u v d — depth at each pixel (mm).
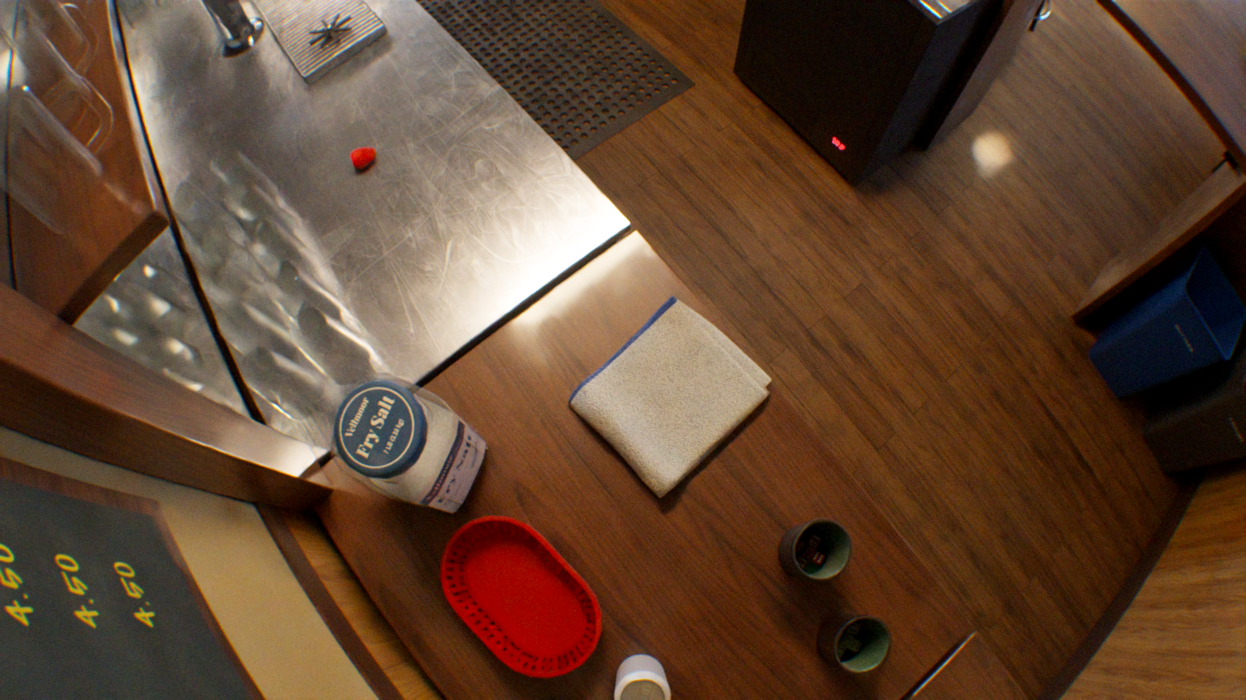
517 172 1112
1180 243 1376
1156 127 2309
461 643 885
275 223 1093
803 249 2077
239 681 451
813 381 1949
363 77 1190
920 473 1859
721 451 969
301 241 1080
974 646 866
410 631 889
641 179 2154
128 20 1331
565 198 1095
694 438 952
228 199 1113
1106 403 1910
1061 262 2072
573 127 2206
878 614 891
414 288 1049
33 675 220
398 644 915
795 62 1931
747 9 1931
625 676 734
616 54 2323
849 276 2050
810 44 1811
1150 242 1646
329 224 1089
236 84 1206
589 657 880
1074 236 2107
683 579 914
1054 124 2270
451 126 1145
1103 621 1639
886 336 1989
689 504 947
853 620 796
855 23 1592
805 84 1968
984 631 1702
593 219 1082
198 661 415
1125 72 2410
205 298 1110
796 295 2030
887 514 1825
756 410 987
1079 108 2308
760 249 2077
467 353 1017
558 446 973
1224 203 1148
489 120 1147
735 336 1992
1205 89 1059
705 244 2082
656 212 2117
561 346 1018
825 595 902
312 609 737
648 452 928
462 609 839
